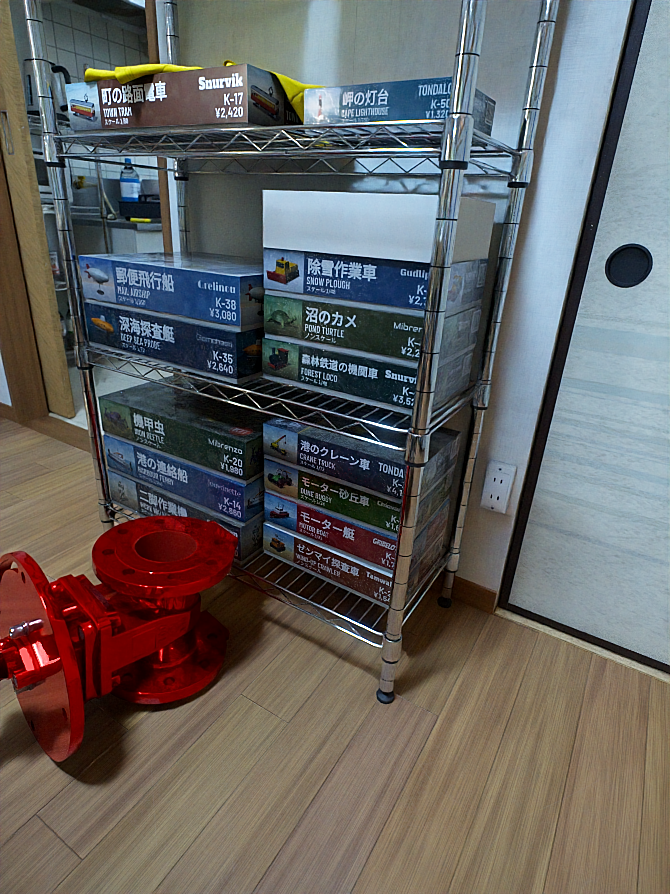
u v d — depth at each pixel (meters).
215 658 0.929
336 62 0.915
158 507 1.086
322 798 0.744
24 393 1.913
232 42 1.005
